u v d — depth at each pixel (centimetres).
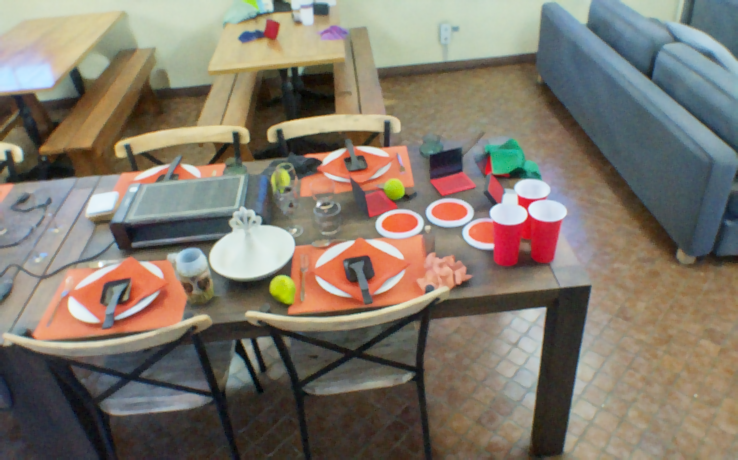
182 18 467.5
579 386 231.9
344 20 477.1
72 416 180.6
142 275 179.8
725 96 264.9
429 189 211.2
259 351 245.1
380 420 225.9
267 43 364.4
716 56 300.2
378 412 229.0
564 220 320.6
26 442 229.6
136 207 194.2
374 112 342.5
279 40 367.5
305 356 192.9
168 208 191.8
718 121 267.0
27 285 183.6
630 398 225.7
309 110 460.8
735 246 274.1
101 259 191.6
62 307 173.8
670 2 487.2
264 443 221.5
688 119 275.7
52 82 336.3
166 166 234.7
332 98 469.9
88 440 187.2
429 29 485.8
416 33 486.8
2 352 165.2
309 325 150.5
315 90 492.3
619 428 215.6
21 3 453.3
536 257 174.2
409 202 205.4
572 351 179.9
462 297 164.9
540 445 205.1
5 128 433.1
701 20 448.8
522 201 176.7
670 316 258.3
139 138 242.7
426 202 204.6
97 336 163.4
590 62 360.9
